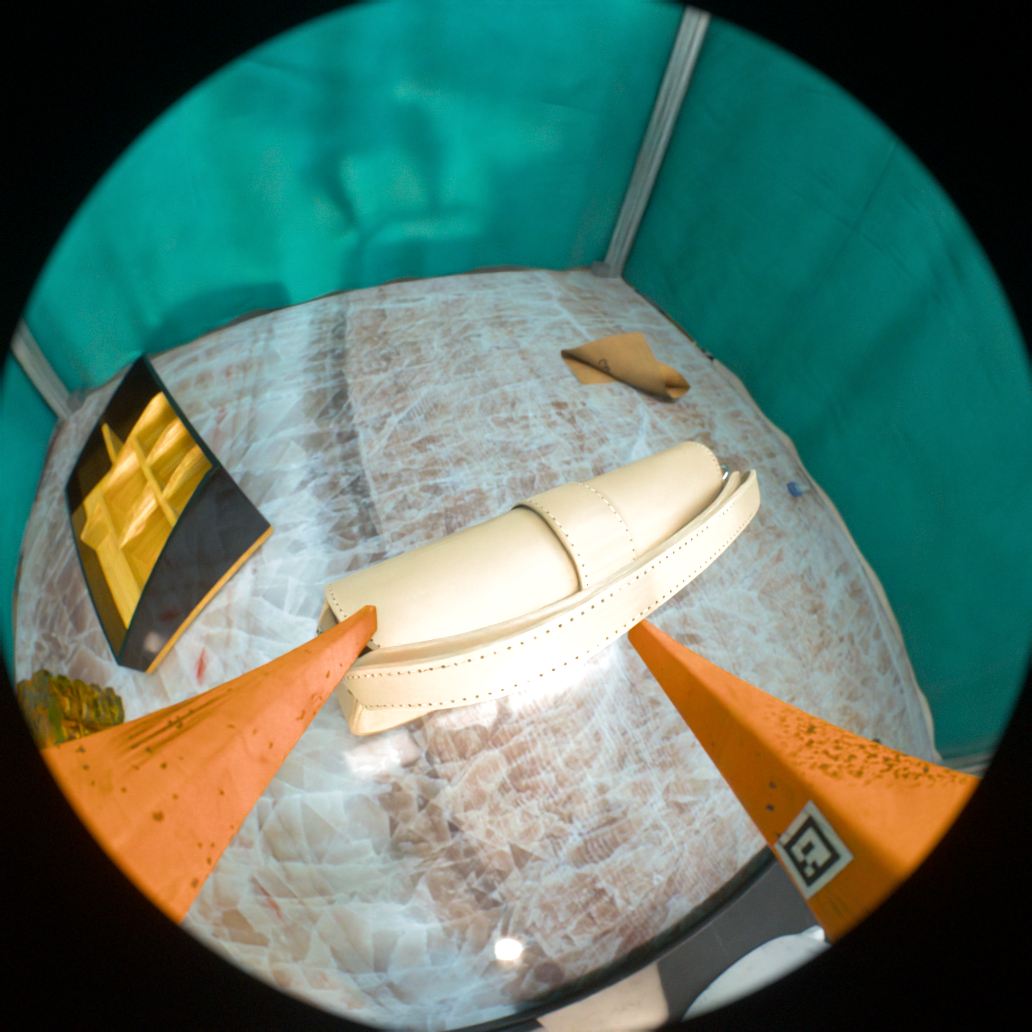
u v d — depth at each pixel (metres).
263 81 0.136
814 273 0.316
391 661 0.098
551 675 0.085
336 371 0.374
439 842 0.177
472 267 0.544
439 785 0.199
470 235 0.483
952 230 0.106
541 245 0.546
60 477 0.229
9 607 0.122
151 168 0.141
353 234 0.394
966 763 0.146
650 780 0.217
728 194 0.354
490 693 0.083
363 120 0.251
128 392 0.228
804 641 0.292
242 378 0.351
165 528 0.219
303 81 0.168
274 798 0.167
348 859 0.157
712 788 0.215
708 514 0.120
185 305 0.331
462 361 0.410
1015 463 0.131
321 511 0.286
